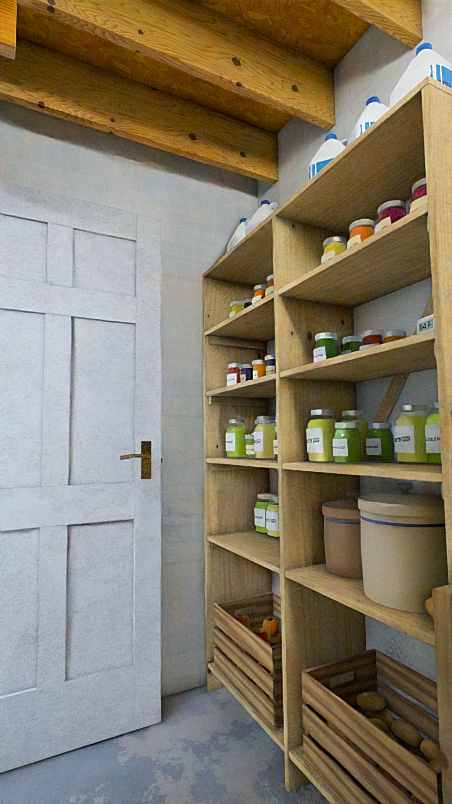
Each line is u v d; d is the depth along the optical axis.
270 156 2.062
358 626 1.481
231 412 2.004
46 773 1.397
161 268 1.967
